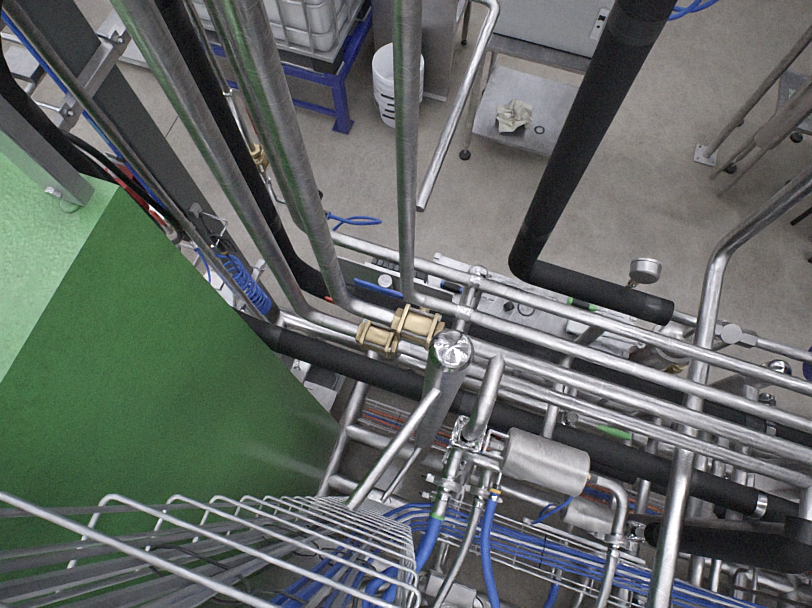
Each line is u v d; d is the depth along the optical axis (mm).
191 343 798
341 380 2622
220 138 558
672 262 3051
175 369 776
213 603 1125
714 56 3560
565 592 2487
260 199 1077
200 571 339
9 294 503
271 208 1139
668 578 1037
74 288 527
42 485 571
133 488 765
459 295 1923
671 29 3641
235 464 1164
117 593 247
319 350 1410
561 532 1391
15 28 959
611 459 1317
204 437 955
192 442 912
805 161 3277
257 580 1448
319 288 1466
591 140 845
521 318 1892
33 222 529
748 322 2927
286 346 1418
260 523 472
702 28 3643
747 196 3195
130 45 3504
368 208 3180
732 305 2961
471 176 3251
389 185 3233
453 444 1048
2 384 477
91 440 632
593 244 3092
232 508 1241
